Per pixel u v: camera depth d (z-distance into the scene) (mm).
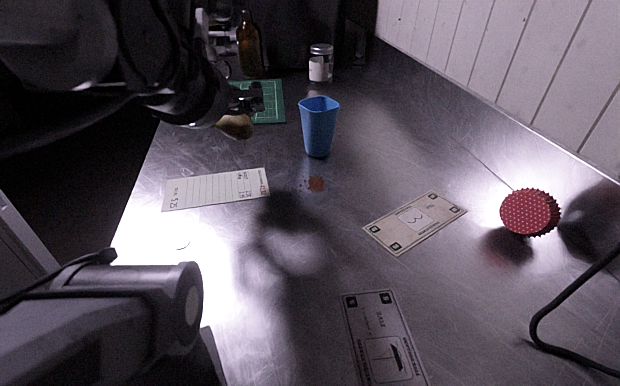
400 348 314
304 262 403
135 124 2758
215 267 398
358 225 455
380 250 417
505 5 505
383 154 608
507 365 302
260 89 362
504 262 399
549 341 319
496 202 492
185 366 241
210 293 368
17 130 2691
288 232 445
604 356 307
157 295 175
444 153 609
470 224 454
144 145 2462
